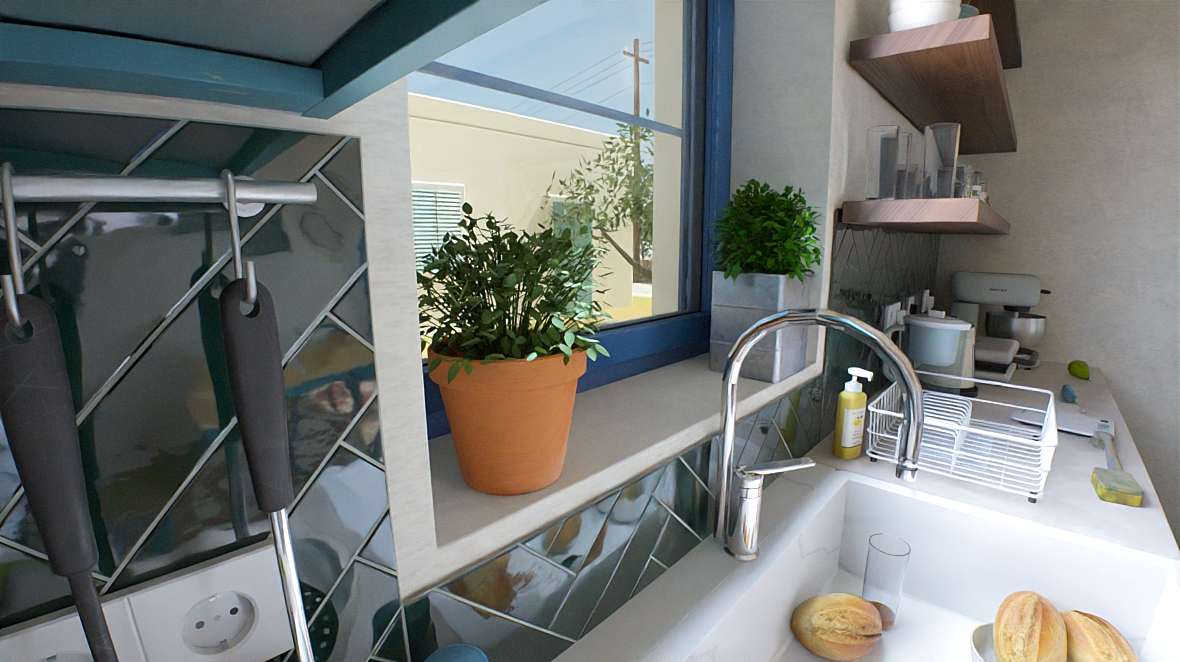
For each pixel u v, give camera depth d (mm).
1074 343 1773
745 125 1090
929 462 1000
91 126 222
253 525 300
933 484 906
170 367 260
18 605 216
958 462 994
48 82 199
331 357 326
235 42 219
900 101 1231
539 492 513
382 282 353
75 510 189
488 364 448
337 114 316
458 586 423
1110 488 798
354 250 328
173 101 251
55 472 182
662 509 652
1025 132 1793
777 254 886
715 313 964
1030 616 661
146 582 257
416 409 385
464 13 167
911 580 875
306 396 317
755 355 916
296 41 224
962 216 878
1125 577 651
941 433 1093
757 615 677
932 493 874
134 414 250
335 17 201
